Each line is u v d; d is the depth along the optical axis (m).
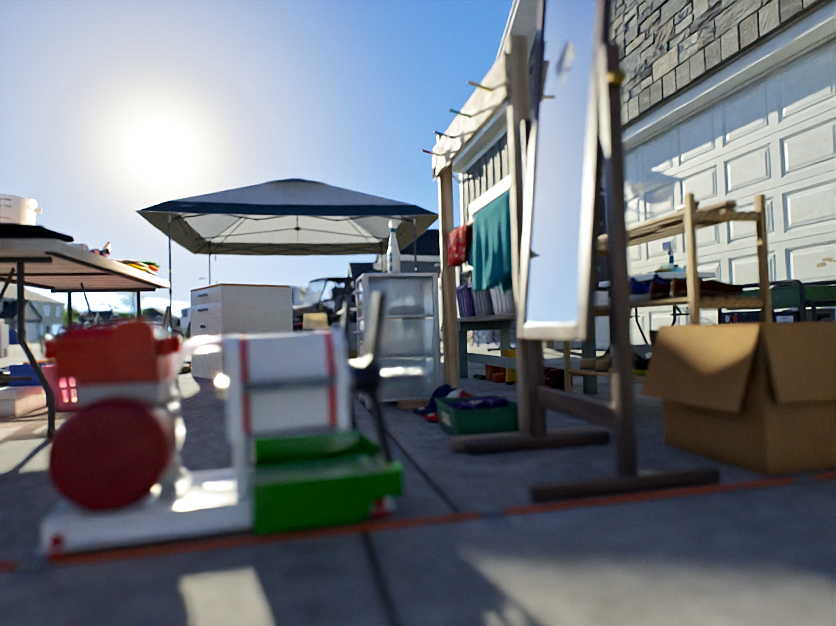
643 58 5.797
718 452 1.456
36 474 1.541
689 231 1.794
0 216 2.552
